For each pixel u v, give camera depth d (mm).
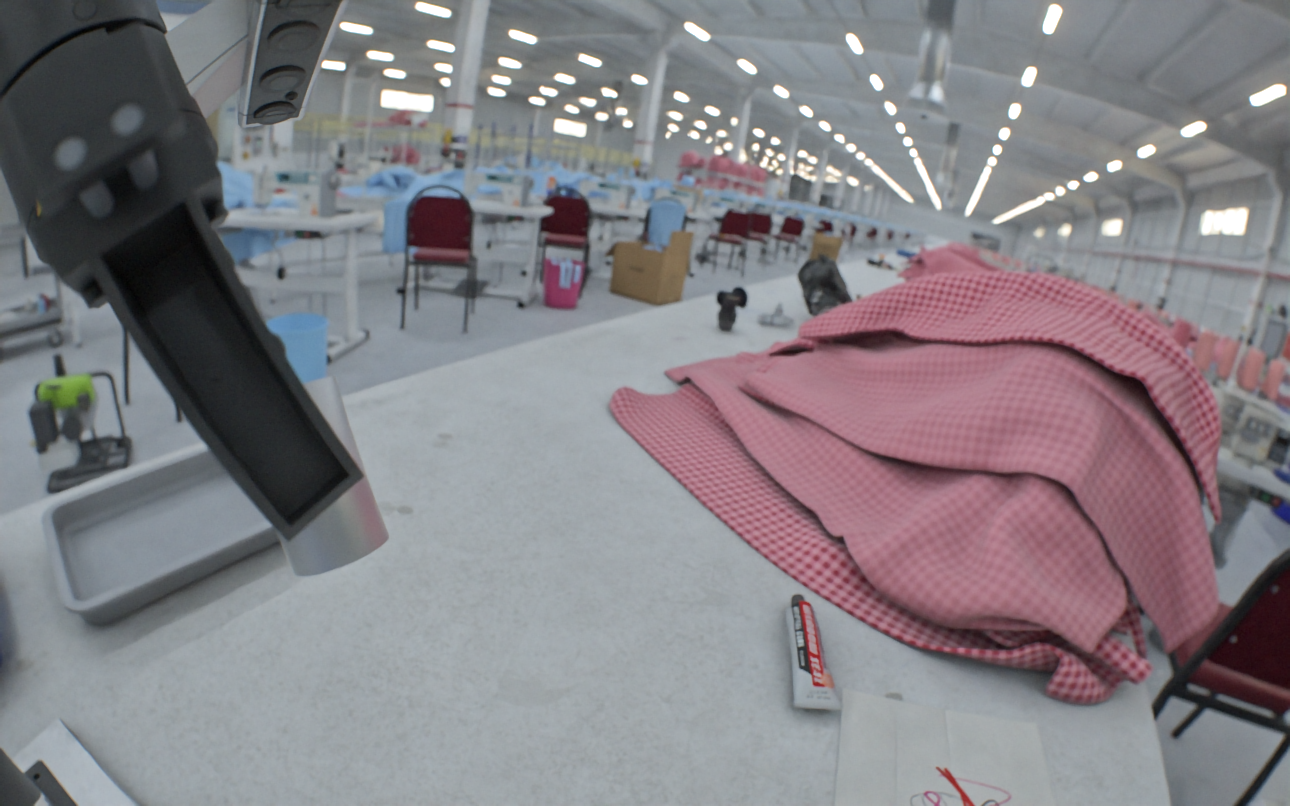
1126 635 428
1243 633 646
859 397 707
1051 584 385
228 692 261
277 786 218
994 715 343
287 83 131
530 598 415
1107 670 367
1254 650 635
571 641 381
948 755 309
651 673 364
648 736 314
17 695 175
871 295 781
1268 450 1195
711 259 8185
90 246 64
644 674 363
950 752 312
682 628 411
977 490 480
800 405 697
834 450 630
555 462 618
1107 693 349
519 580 431
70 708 192
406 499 501
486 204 4095
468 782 260
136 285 90
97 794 152
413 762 262
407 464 558
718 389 788
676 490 603
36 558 275
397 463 555
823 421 657
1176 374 436
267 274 2816
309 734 257
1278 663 601
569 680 347
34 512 315
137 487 379
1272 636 605
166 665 257
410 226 3190
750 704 348
